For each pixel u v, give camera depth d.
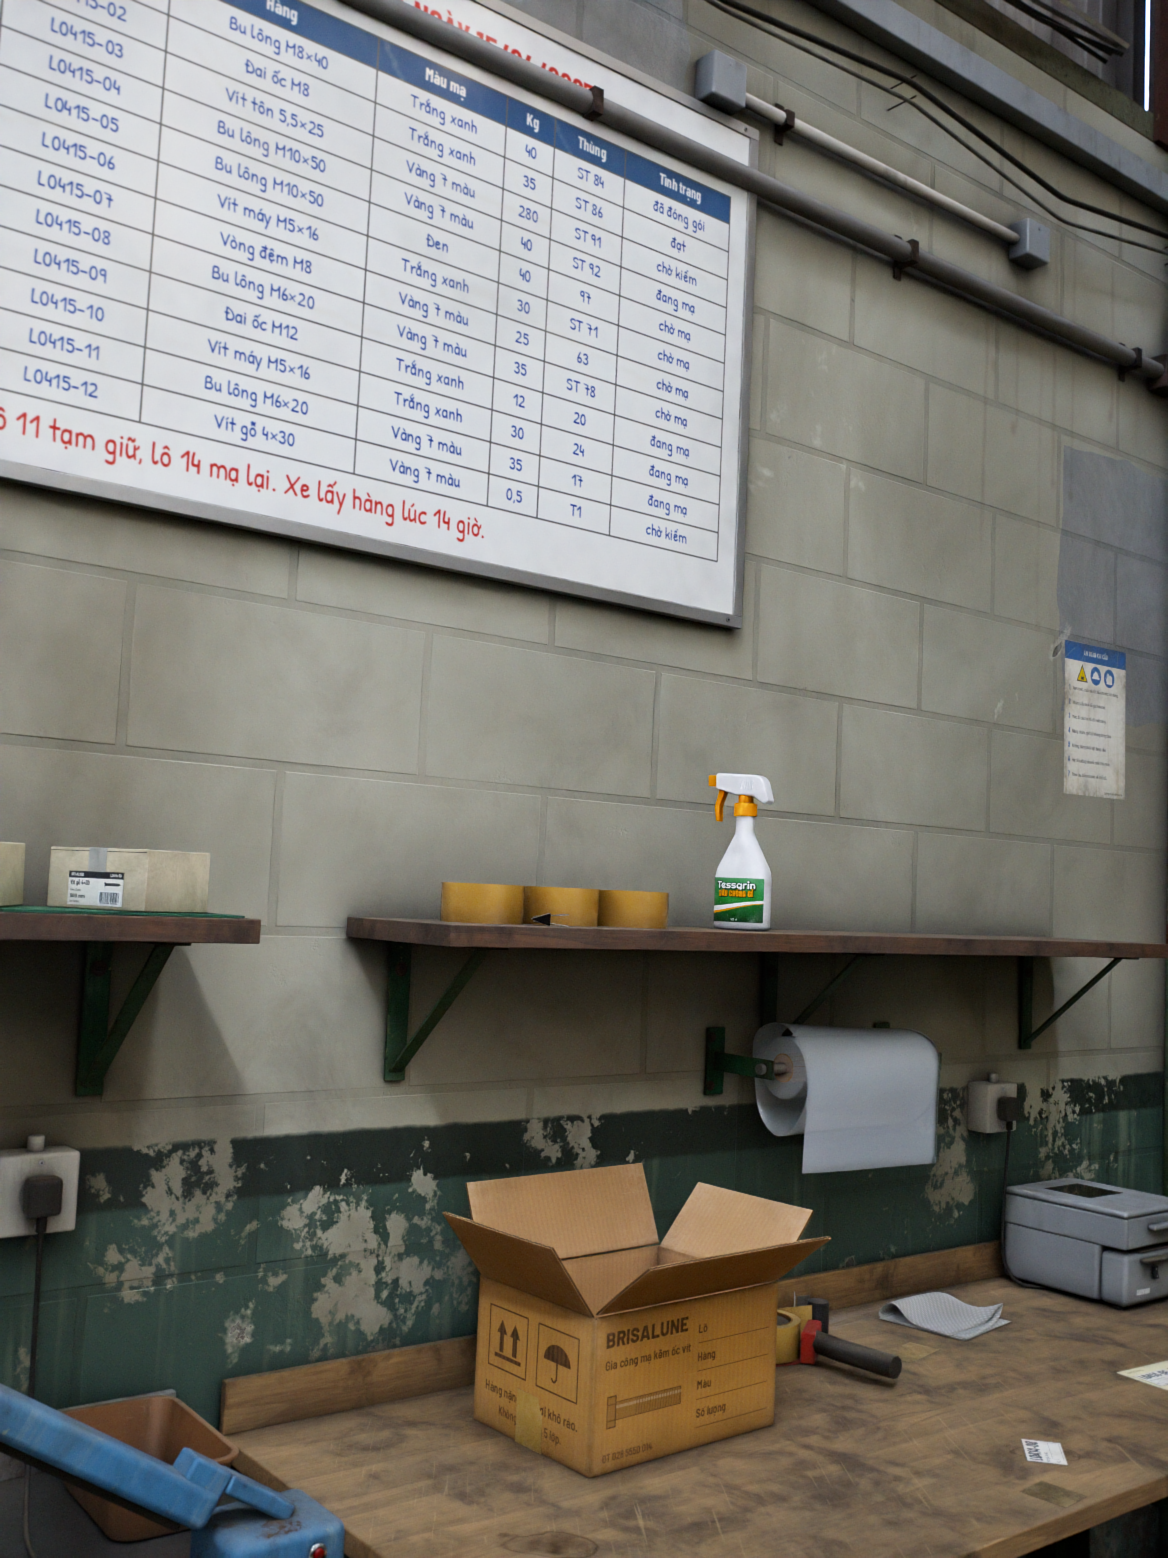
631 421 2.123
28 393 1.587
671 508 2.165
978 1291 2.469
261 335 1.762
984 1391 1.953
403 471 1.879
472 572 1.937
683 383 2.190
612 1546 1.437
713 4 2.208
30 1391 1.511
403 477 1.879
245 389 1.746
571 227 2.067
